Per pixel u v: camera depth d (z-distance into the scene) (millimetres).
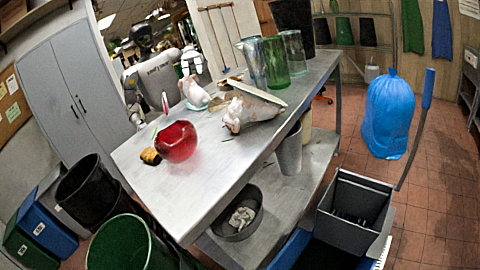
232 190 379
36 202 843
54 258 888
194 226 313
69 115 1102
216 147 497
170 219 332
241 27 3036
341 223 511
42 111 879
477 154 652
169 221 328
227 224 992
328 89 2433
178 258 414
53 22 913
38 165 1077
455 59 1009
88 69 1162
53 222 959
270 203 1045
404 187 942
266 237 869
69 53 974
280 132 490
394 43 1605
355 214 675
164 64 834
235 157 443
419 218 708
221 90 862
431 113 1355
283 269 677
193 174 431
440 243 481
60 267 882
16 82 736
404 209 821
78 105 1157
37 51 709
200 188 387
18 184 830
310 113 1221
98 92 1288
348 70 2339
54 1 729
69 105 1087
